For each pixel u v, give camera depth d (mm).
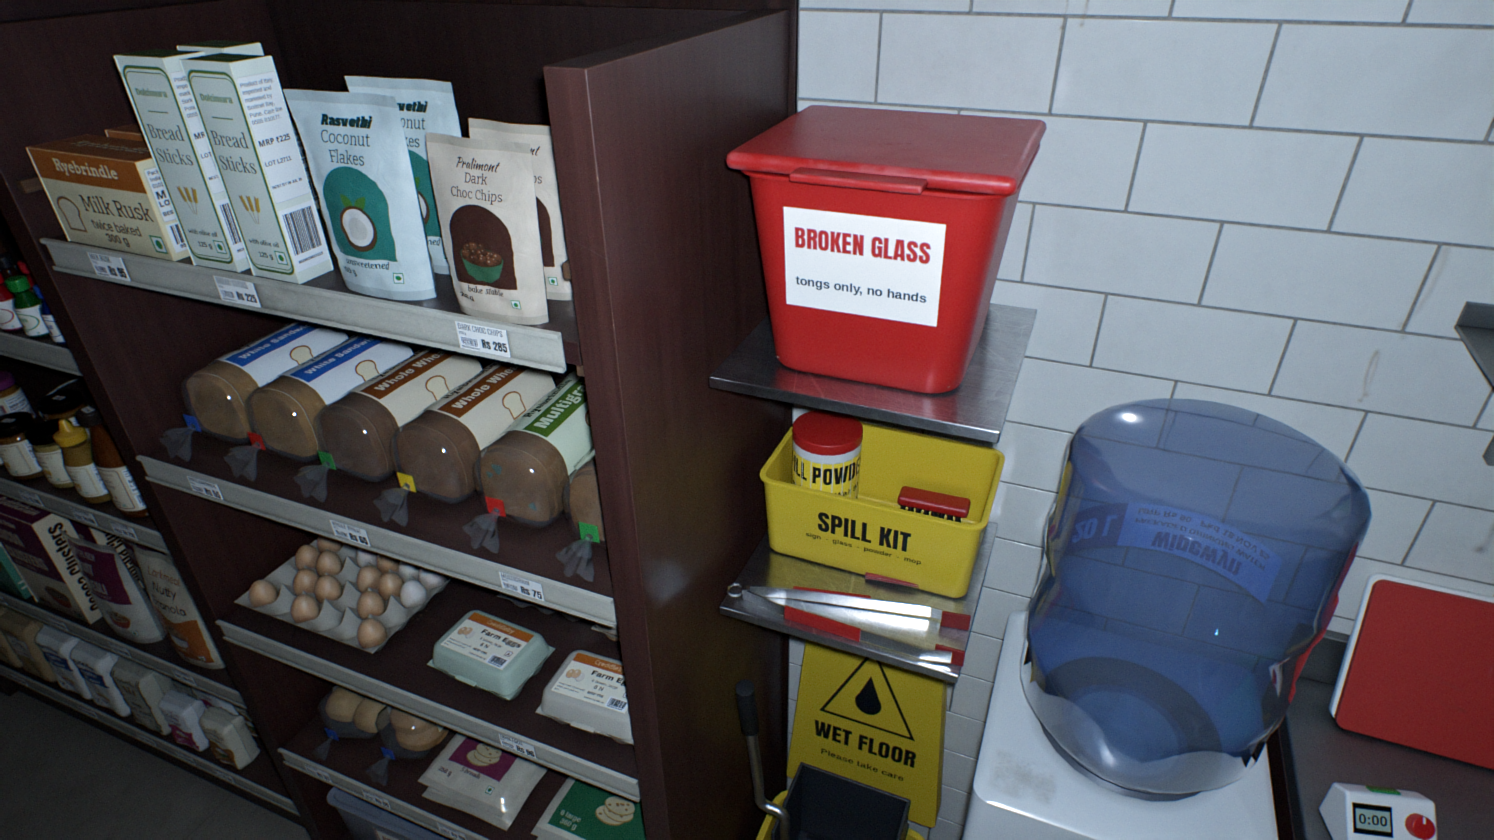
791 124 875
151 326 1196
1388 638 1027
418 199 823
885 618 1060
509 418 1153
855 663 1399
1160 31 854
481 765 1463
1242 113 861
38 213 1042
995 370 906
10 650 2133
